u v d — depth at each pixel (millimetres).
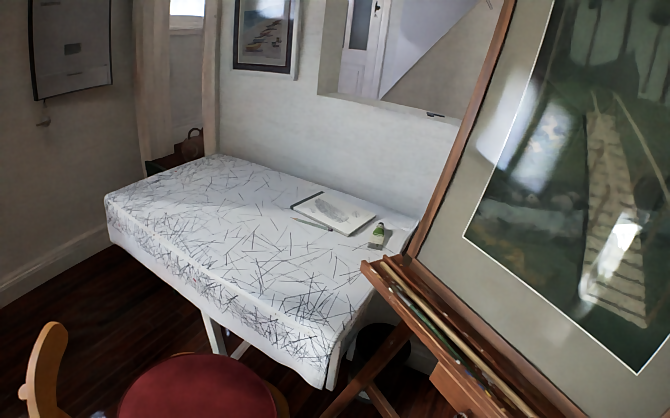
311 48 957
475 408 395
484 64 507
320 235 797
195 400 588
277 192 984
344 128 1021
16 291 1115
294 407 1065
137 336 1199
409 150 944
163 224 744
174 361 675
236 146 1299
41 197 1213
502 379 413
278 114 1127
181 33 1693
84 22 1041
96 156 1486
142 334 1217
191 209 830
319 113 1043
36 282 1240
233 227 779
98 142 1470
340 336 526
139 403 539
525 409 344
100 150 1499
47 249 1304
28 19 796
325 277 657
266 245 731
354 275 674
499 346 458
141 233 732
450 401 445
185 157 1633
